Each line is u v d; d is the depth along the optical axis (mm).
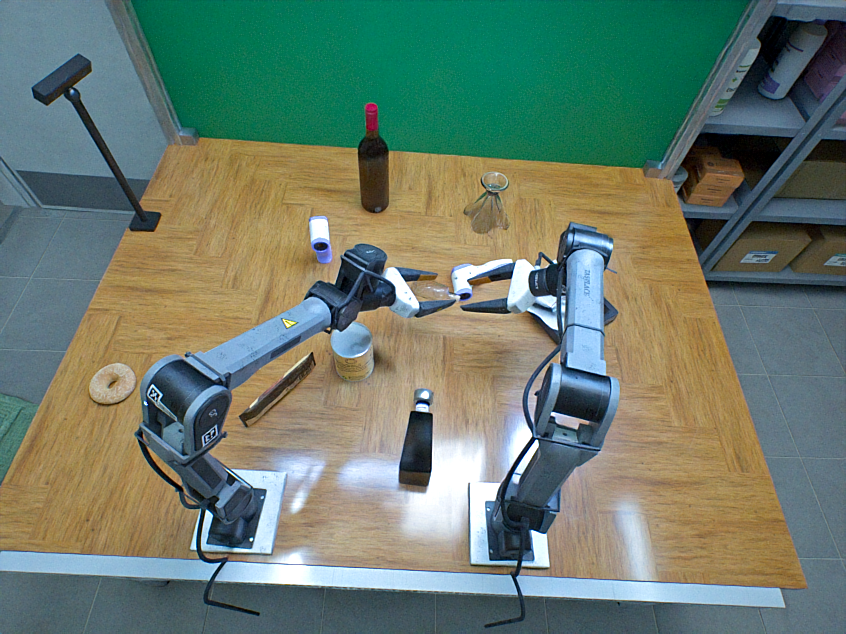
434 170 1454
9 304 2014
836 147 1778
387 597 1529
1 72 1737
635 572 903
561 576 892
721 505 976
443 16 1167
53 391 1027
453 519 935
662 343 1173
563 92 1314
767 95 1588
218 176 1391
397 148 1481
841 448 1877
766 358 2075
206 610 1485
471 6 1146
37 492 920
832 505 1758
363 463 982
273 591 1521
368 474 971
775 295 2261
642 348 1162
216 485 729
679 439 1046
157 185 1360
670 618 1541
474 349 1136
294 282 1209
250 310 1159
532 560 888
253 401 1039
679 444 1040
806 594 1599
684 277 1287
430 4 1146
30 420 1658
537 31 1187
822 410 1959
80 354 1075
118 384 1016
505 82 1296
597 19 1160
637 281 1271
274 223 1309
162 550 880
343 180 1410
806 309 2227
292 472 965
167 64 1289
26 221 2252
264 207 1338
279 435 1003
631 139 1425
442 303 983
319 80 1311
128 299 1157
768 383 2011
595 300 708
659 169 1462
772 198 1873
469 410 1055
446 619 1507
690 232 2253
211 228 1287
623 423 1058
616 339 1172
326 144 1478
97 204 2254
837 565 1652
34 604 1469
